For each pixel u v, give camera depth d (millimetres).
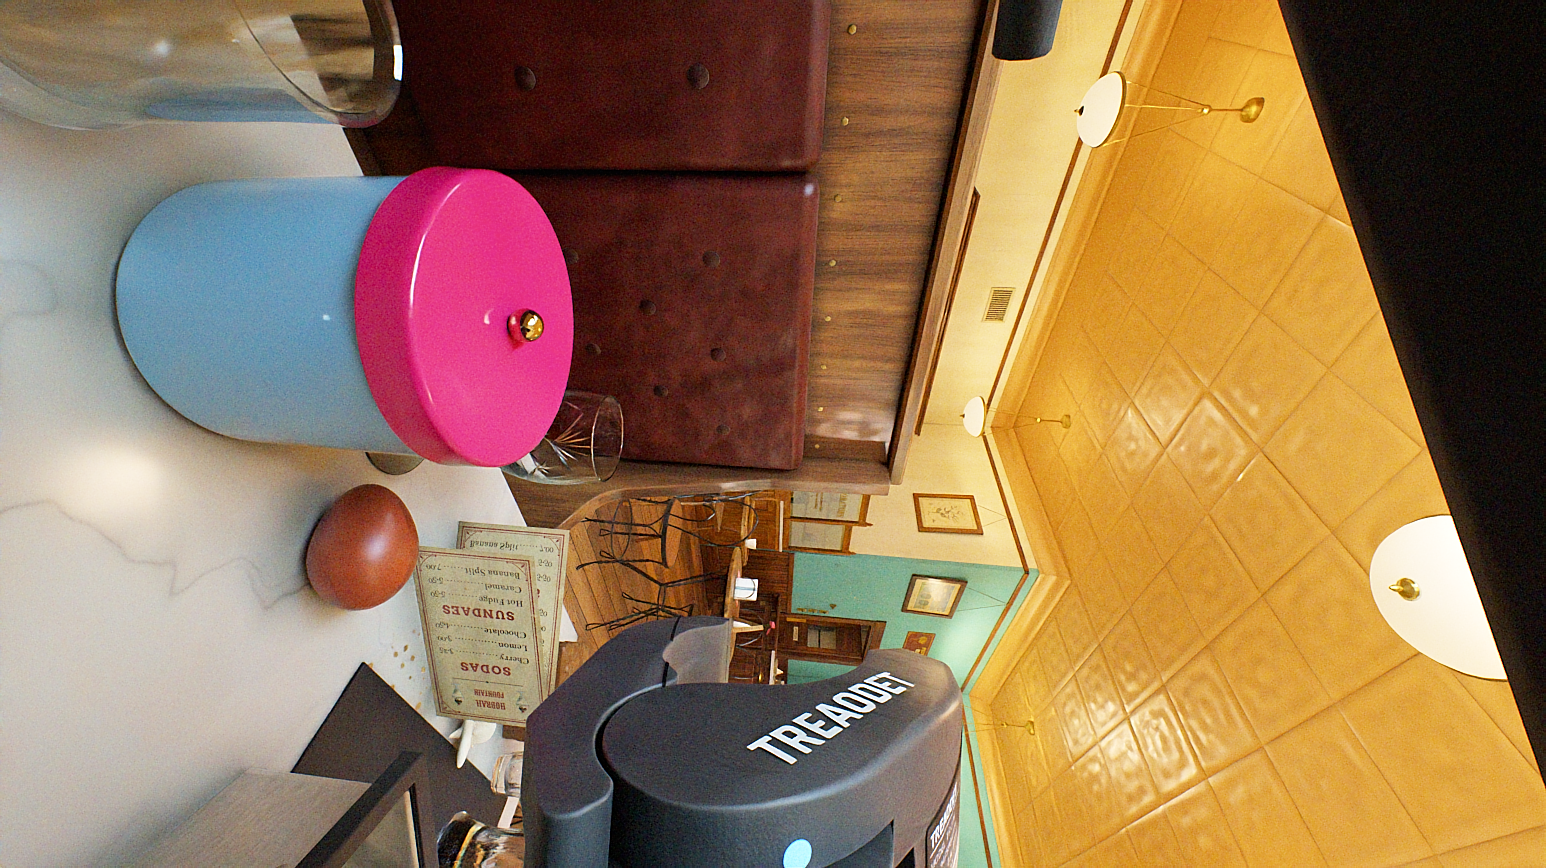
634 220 712
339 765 372
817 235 757
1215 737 3487
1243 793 3257
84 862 240
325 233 226
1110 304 4982
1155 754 4043
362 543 326
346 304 220
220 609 291
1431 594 1472
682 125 630
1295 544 3013
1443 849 2268
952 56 606
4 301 207
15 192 208
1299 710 2929
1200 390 3792
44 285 217
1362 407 2690
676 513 2716
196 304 229
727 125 624
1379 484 2596
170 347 235
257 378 236
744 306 776
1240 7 3628
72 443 228
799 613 6807
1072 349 5649
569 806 79
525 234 295
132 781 256
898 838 100
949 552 5926
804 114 607
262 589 314
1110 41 4583
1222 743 3432
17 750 217
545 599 477
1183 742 3772
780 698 117
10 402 210
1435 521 1548
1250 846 3197
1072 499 5474
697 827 81
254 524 307
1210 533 3632
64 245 222
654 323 813
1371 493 2632
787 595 6529
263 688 318
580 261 760
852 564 5995
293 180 256
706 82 597
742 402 894
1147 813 4106
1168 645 3969
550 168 690
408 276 214
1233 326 3545
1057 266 5840
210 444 282
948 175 683
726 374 860
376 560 328
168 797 271
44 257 217
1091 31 4555
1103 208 5225
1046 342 6282
